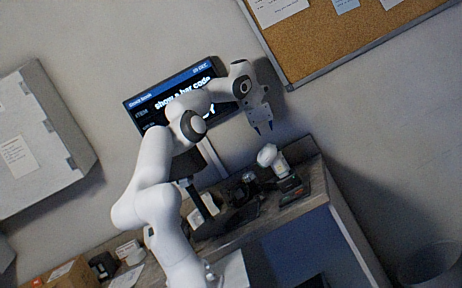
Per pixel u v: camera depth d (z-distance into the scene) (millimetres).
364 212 3576
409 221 3595
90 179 3477
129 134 3458
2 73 3386
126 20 3386
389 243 3604
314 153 3501
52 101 3302
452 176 3576
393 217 3587
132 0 3375
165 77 3432
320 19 3422
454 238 3620
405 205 3583
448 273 3283
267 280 3594
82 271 3212
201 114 2995
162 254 2621
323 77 3474
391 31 3445
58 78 3404
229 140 3489
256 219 3121
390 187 3566
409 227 3599
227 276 2709
